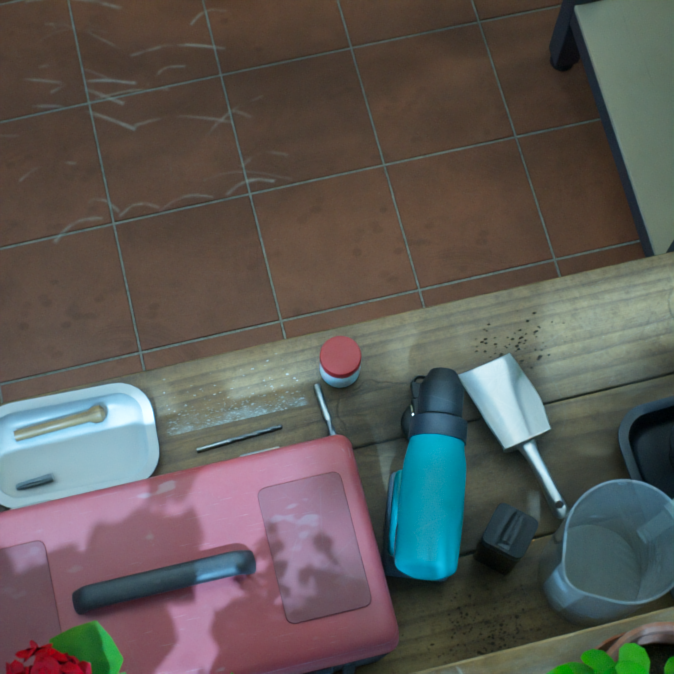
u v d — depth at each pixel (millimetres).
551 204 2551
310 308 2479
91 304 2474
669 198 2301
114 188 2546
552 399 1535
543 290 1574
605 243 2529
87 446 1505
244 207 2539
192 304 2477
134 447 1505
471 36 2660
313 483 1314
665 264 1587
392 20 2668
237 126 2591
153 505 1307
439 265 2509
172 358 2445
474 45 2654
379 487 1499
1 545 1292
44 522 1300
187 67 2628
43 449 1503
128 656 1262
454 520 1263
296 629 1272
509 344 1553
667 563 1448
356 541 1297
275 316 2473
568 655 1229
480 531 1486
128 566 1288
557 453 1515
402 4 2680
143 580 1265
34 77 2617
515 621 1456
